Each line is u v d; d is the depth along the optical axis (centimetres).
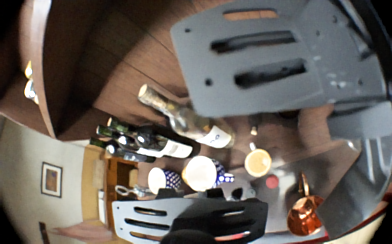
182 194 18.2
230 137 32.8
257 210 9.1
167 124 58.3
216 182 28.6
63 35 6.8
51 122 17.0
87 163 125.6
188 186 41.3
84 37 15.3
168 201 9.3
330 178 17.3
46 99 10.3
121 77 33.2
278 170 27.2
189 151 38.7
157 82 37.3
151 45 25.3
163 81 37.1
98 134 44.9
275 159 28.7
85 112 41.5
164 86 39.3
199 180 34.5
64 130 31.9
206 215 9.0
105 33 19.6
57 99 17.1
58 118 24.6
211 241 5.6
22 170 39.9
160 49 26.7
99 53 23.9
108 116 51.2
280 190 24.9
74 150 114.7
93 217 100.9
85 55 22.9
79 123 38.3
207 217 9.0
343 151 16.8
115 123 23.5
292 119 28.8
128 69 30.9
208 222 8.8
